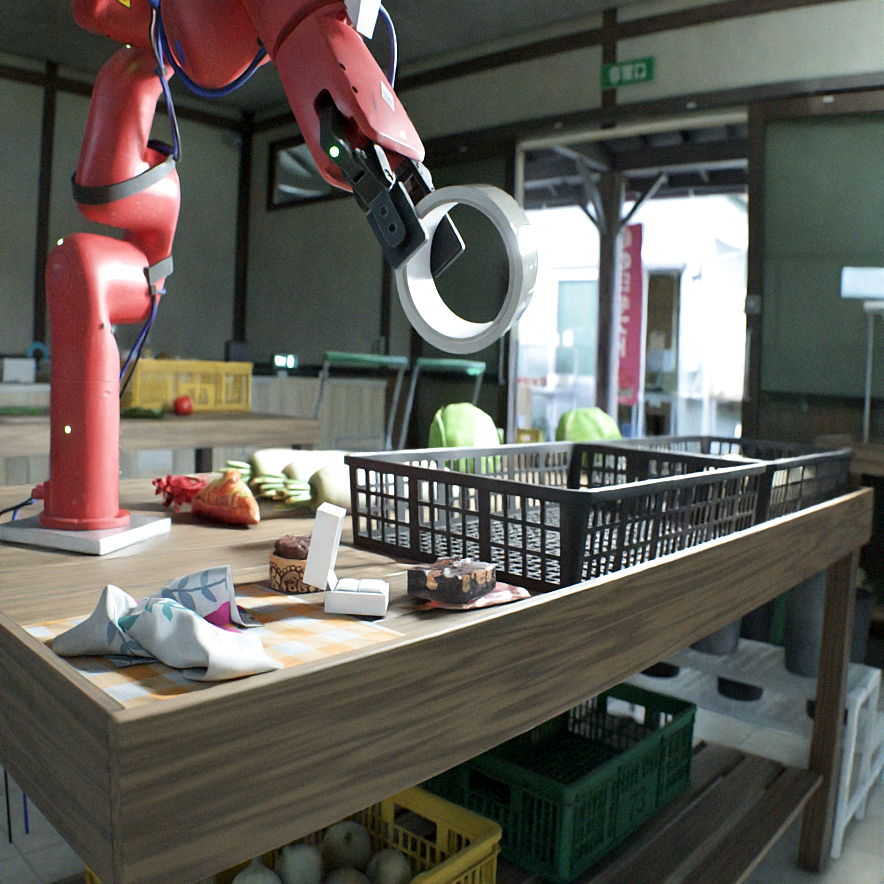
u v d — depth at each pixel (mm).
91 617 639
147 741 468
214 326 6959
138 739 464
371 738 611
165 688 596
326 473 1338
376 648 615
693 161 7354
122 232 6246
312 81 574
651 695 1817
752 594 1200
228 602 741
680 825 1590
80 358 1028
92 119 1002
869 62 3689
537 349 11520
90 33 5185
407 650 635
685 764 1760
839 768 2354
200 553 1041
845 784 1855
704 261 9804
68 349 1025
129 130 1009
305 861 1198
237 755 519
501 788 1714
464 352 583
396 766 633
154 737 472
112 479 1072
